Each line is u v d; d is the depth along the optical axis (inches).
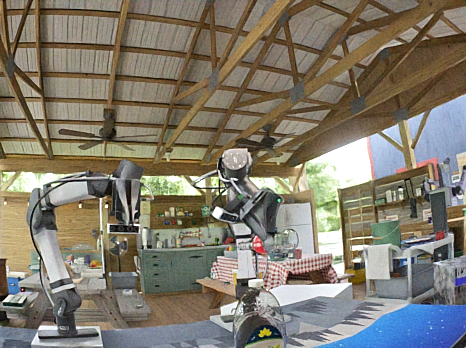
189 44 178.31
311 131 215.52
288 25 163.38
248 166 33.05
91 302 180.57
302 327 34.99
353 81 176.60
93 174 32.35
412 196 179.04
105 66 176.60
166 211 245.81
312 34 187.74
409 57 183.21
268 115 181.30
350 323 33.21
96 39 158.36
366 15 156.91
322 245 700.41
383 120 208.97
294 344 29.23
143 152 263.99
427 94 171.81
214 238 263.89
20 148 218.15
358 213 224.57
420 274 71.80
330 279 137.23
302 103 249.50
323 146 272.91
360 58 113.78
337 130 256.00
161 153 239.02
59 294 29.50
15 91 111.53
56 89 180.16
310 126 280.80
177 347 30.46
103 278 95.80
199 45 180.60
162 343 31.74
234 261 168.15
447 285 42.27
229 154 31.33
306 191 289.15
